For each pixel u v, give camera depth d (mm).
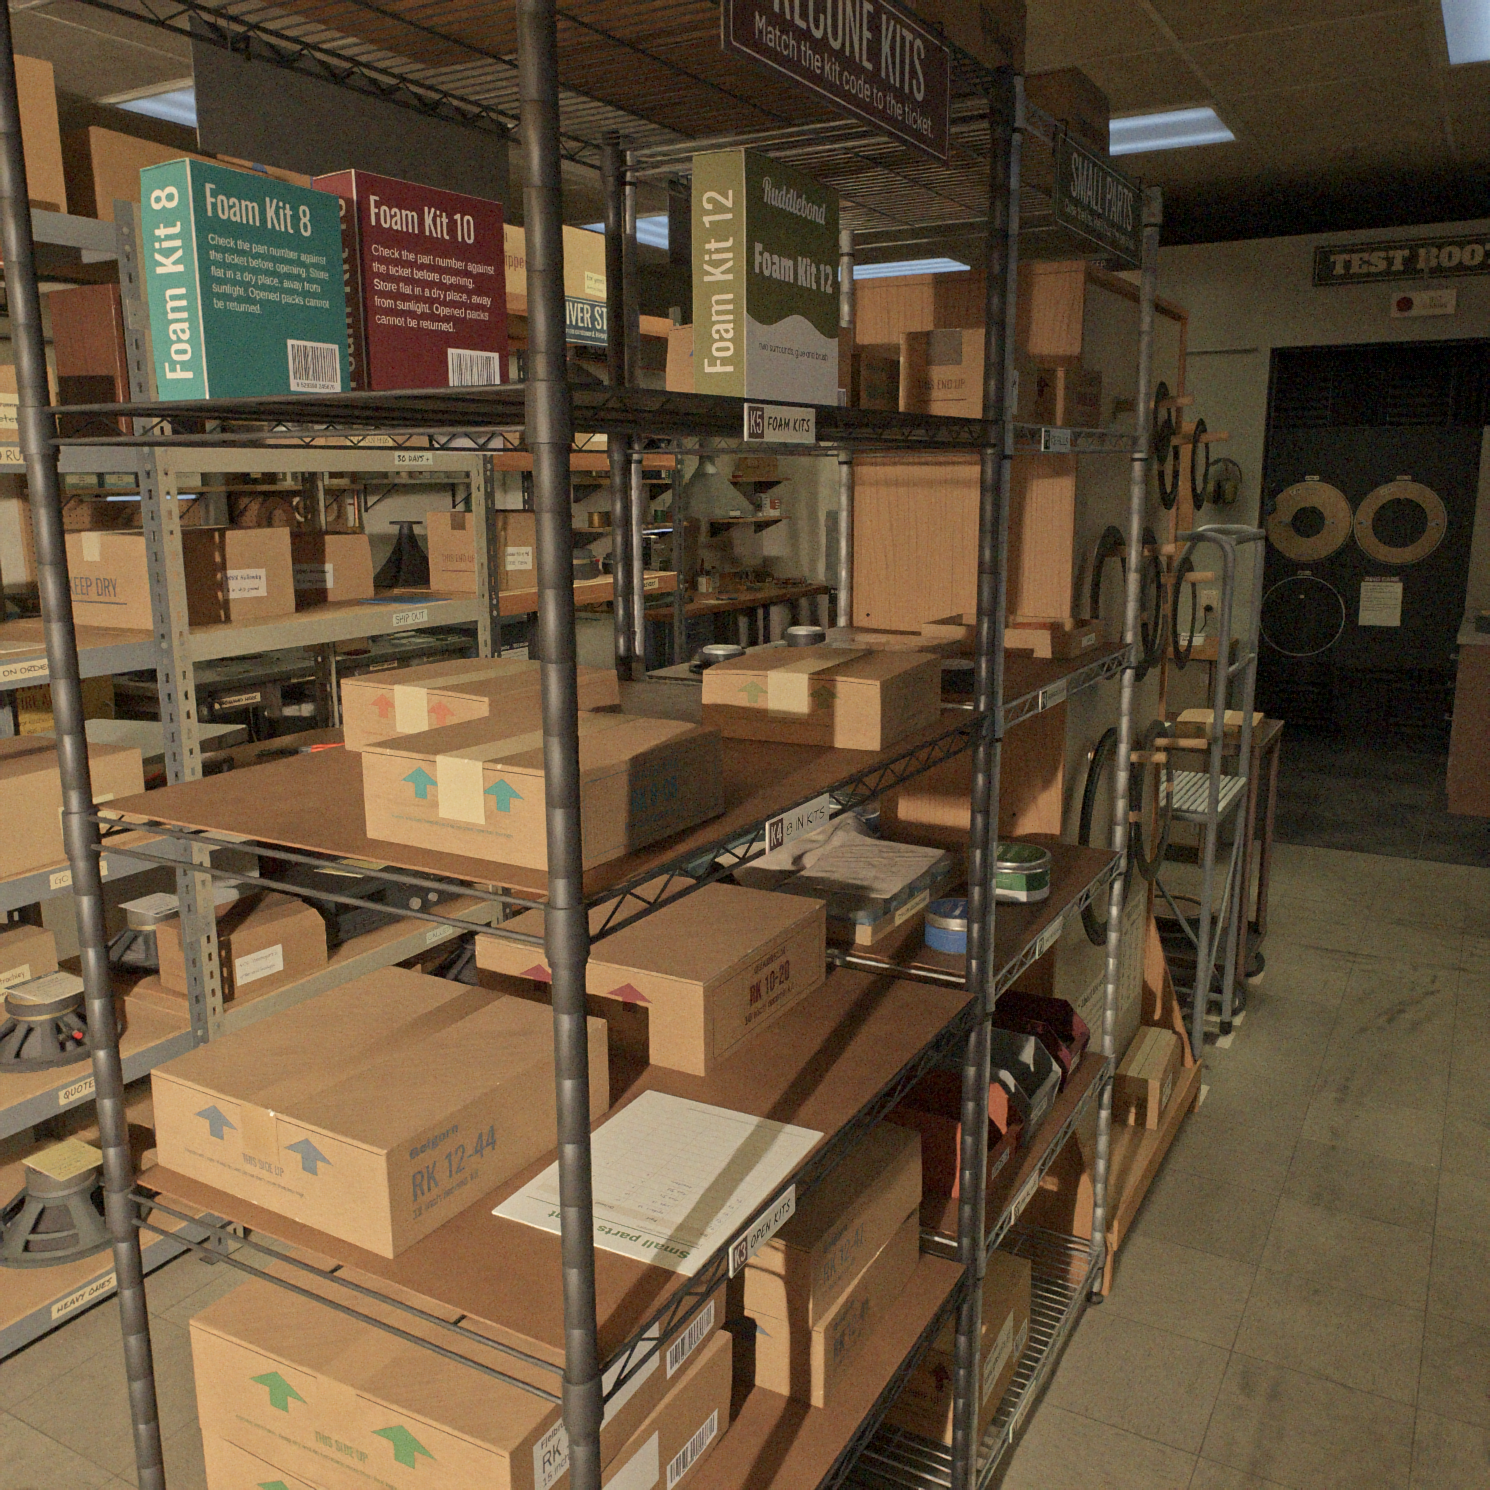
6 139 1091
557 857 922
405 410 1139
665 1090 1481
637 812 1065
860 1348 1647
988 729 1678
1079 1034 2422
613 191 1815
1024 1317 2235
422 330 1319
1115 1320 2529
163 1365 2420
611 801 1033
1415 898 4992
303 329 1178
